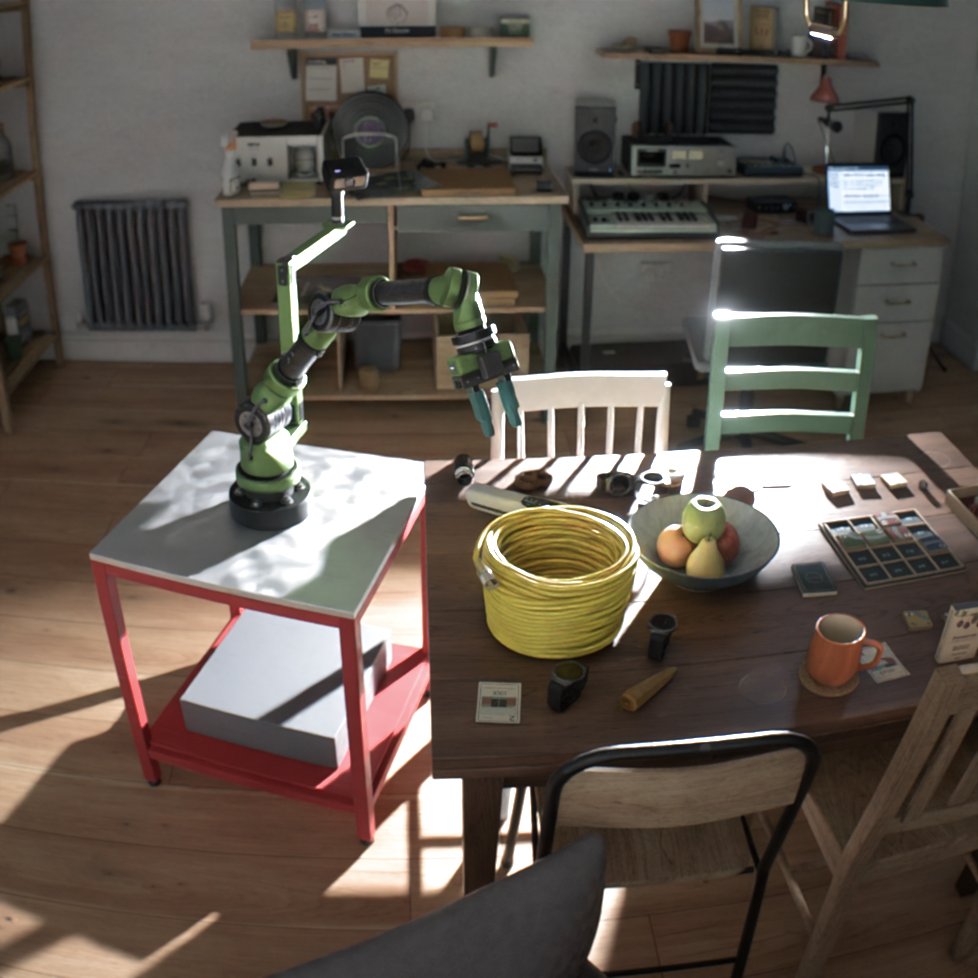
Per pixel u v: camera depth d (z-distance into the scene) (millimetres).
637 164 3807
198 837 1811
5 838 1720
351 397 3727
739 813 1156
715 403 2277
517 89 4026
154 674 2335
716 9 3895
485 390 3775
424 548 2176
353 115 3846
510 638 1430
